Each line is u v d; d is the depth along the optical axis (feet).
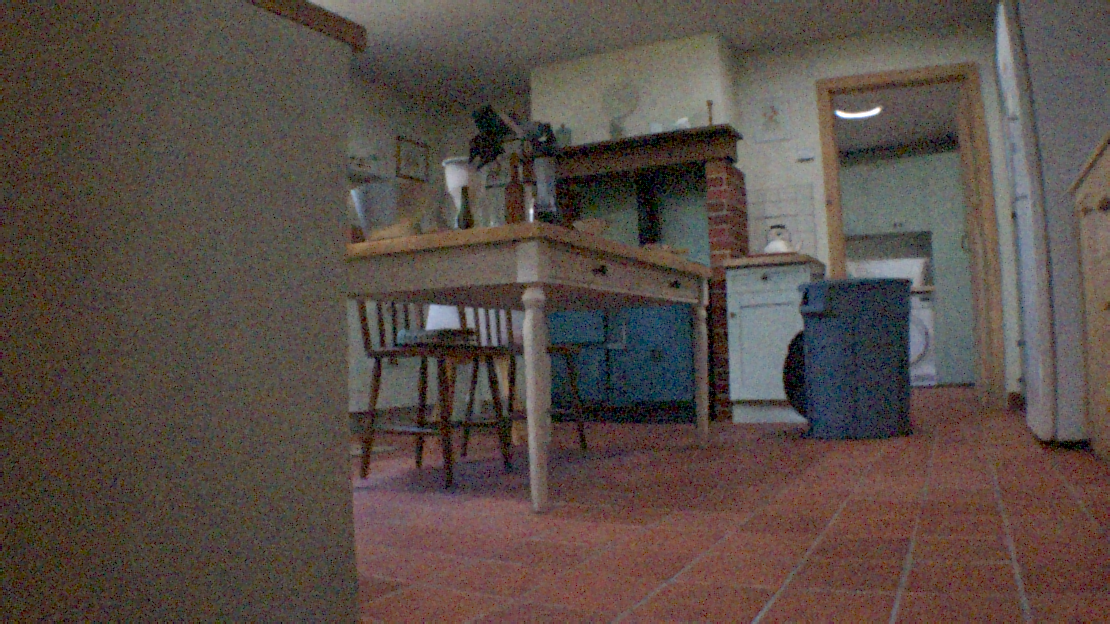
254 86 3.111
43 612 2.153
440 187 8.183
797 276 13.942
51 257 2.297
